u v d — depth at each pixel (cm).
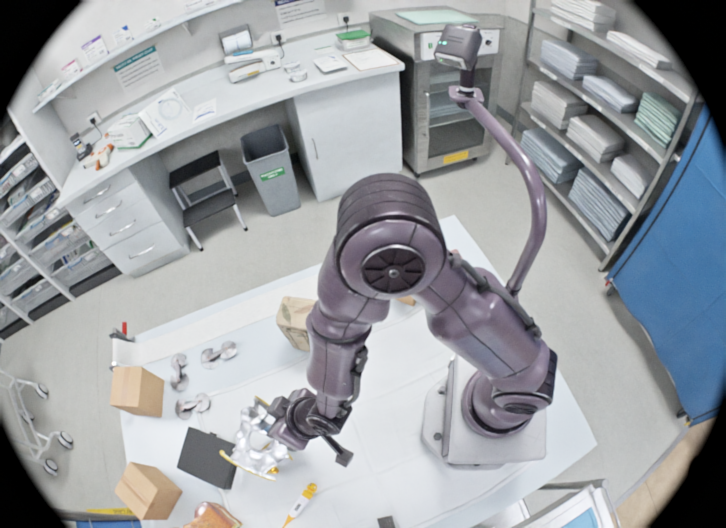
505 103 258.9
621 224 153.8
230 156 228.9
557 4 119.2
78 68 112.2
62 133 143.2
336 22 176.7
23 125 100.9
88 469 132.6
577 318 161.8
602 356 147.1
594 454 119.6
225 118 146.2
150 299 198.8
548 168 194.9
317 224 217.6
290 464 64.0
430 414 63.4
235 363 78.6
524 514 93.3
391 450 64.2
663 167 104.2
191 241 223.1
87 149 150.6
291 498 59.6
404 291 22.1
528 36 148.1
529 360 30.9
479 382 48.5
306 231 215.3
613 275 148.3
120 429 149.0
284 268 200.9
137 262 194.6
